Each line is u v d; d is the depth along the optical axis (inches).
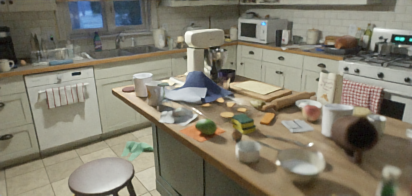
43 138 106.64
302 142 45.02
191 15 160.25
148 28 150.08
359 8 122.50
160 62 129.04
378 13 117.02
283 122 51.53
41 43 107.59
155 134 82.65
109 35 134.39
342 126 38.58
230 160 40.35
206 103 60.02
